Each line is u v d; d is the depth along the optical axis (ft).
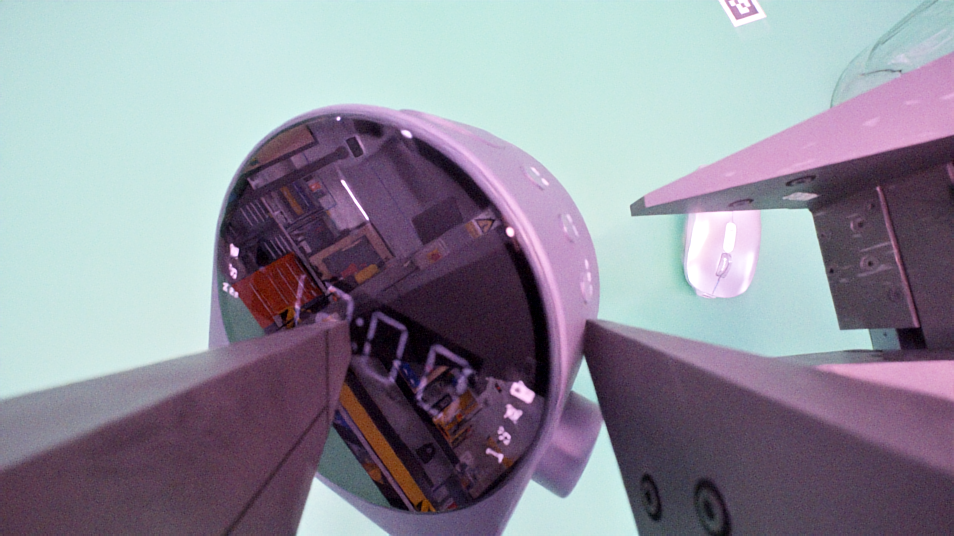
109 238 0.766
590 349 0.370
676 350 0.235
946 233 0.427
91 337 0.726
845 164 0.397
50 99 0.801
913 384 0.345
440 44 1.000
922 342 0.486
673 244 0.999
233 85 0.878
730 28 1.202
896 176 0.450
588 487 0.832
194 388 0.166
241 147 0.851
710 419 0.187
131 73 0.842
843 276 0.530
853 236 0.515
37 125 0.786
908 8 1.385
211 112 0.856
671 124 1.081
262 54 0.906
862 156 0.380
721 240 0.942
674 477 0.220
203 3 0.906
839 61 1.260
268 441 0.227
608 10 1.127
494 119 0.982
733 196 0.468
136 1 0.878
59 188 0.769
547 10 1.087
